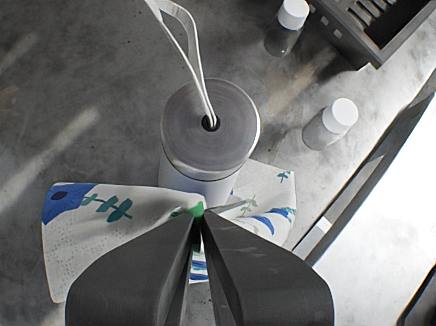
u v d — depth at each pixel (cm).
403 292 38.1
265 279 7.6
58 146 41.5
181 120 17.8
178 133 17.6
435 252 39.7
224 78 45.9
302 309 6.8
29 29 44.7
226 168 17.5
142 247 9.5
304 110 46.1
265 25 48.5
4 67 43.0
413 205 40.7
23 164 40.5
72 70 44.0
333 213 132.2
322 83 47.4
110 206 15.7
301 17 38.9
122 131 42.9
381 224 39.7
